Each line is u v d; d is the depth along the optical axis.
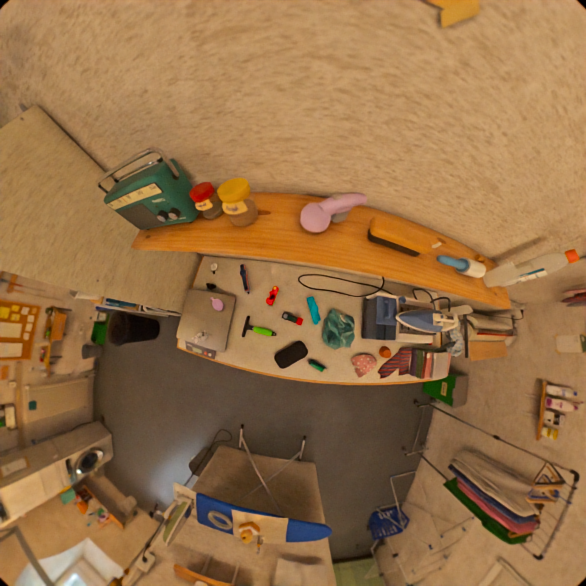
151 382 1.261
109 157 0.139
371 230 0.240
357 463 1.008
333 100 0.109
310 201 0.300
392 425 1.139
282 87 0.098
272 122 0.153
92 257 0.208
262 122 0.153
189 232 0.280
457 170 0.132
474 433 0.535
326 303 0.687
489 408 0.519
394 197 0.252
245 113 0.136
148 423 1.073
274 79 0.087
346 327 0.624
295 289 0.707
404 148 0.146
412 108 0.084
